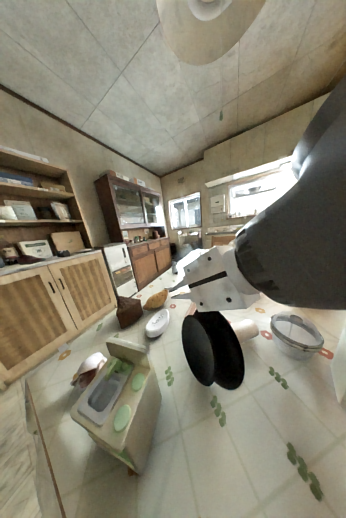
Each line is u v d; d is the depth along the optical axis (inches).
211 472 5.18
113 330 13.56
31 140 42.41
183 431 6.30
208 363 7.18
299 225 2.70
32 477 18.52
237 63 38.49
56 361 10.85
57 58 32.69
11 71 34.03
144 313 15.72
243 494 4.69
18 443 21.90
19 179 35.07
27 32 28.13
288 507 4.39
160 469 5.38
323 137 2.81
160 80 40.37
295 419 6.24
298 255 2.71
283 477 4.90
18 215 35.74
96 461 5.76
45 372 10.04
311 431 5.84
